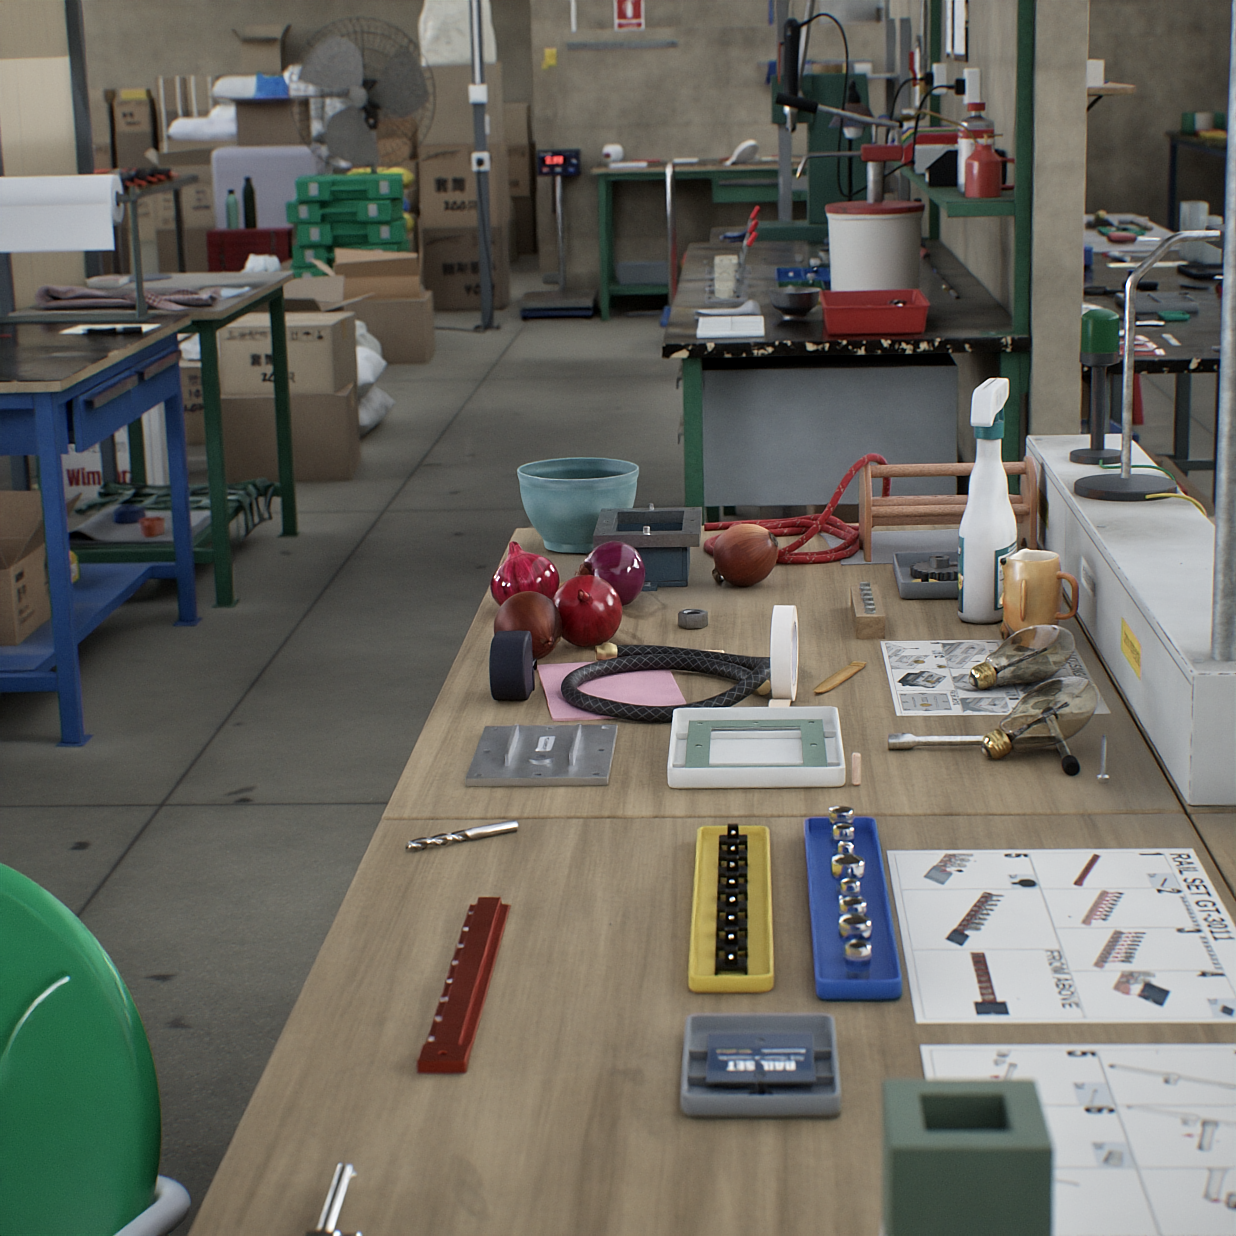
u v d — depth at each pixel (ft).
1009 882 6.196
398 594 21.268
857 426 16.338
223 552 20.860
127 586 19.493
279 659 19.126
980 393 8.749
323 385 26.627
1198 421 29.315
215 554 20.869
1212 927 5.851
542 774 7.131
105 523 21.689
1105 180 49.404
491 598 9.513
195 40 61.727
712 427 16.394
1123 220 26.303
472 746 7.524
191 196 51.802
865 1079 5.060
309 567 22.466
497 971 5.701
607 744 7.416
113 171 44.206
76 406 17.003
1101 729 7.524
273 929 13.283
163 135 60.860
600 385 33.707
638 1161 4.719
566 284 43.371
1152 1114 4.858
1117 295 18.905
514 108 53.663
